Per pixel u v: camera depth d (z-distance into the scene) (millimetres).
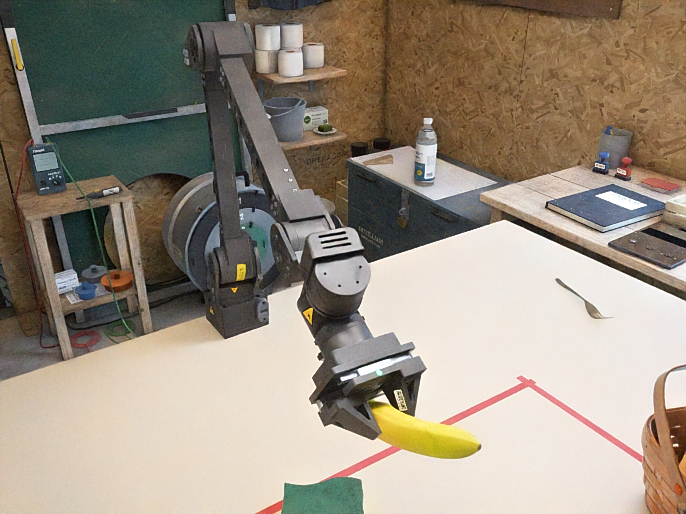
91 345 2616
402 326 1271
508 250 1569
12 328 2726
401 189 2616
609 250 1720
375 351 655
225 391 1094
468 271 1474
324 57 3151
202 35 922
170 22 2611
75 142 2556
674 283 1588
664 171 2232
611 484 917
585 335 1246
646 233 1775
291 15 2971
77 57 2463
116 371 1143
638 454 968
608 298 1369
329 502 852
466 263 1508
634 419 1036
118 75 2562
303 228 723
